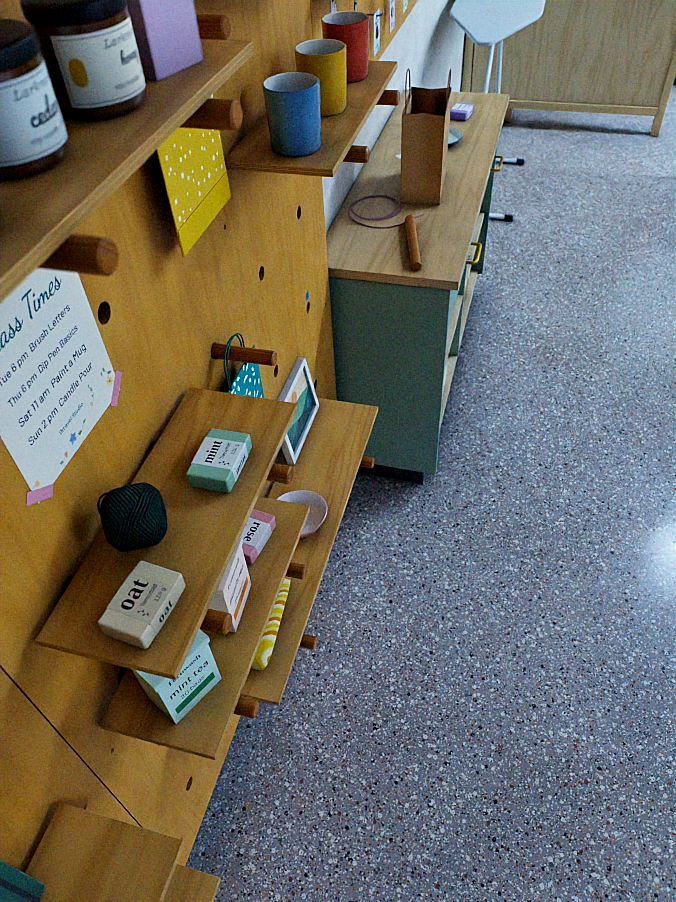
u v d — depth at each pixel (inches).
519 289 118.48
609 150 152.82
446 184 79.28
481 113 92.51
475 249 102.65
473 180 79.62
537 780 64.59
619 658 72.35
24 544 29.32
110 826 33.61
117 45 20.44
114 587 31.93
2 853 31.29
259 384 50.47
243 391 47.62
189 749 35.94
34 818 33.38
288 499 58.03
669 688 69.90
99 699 37.71
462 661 73.02
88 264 17.52
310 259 62.05
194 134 35.12
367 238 72.04
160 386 38.73
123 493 31.75
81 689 35.71
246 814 63.87
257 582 42.69
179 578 30.91
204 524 34.16
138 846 32.94
